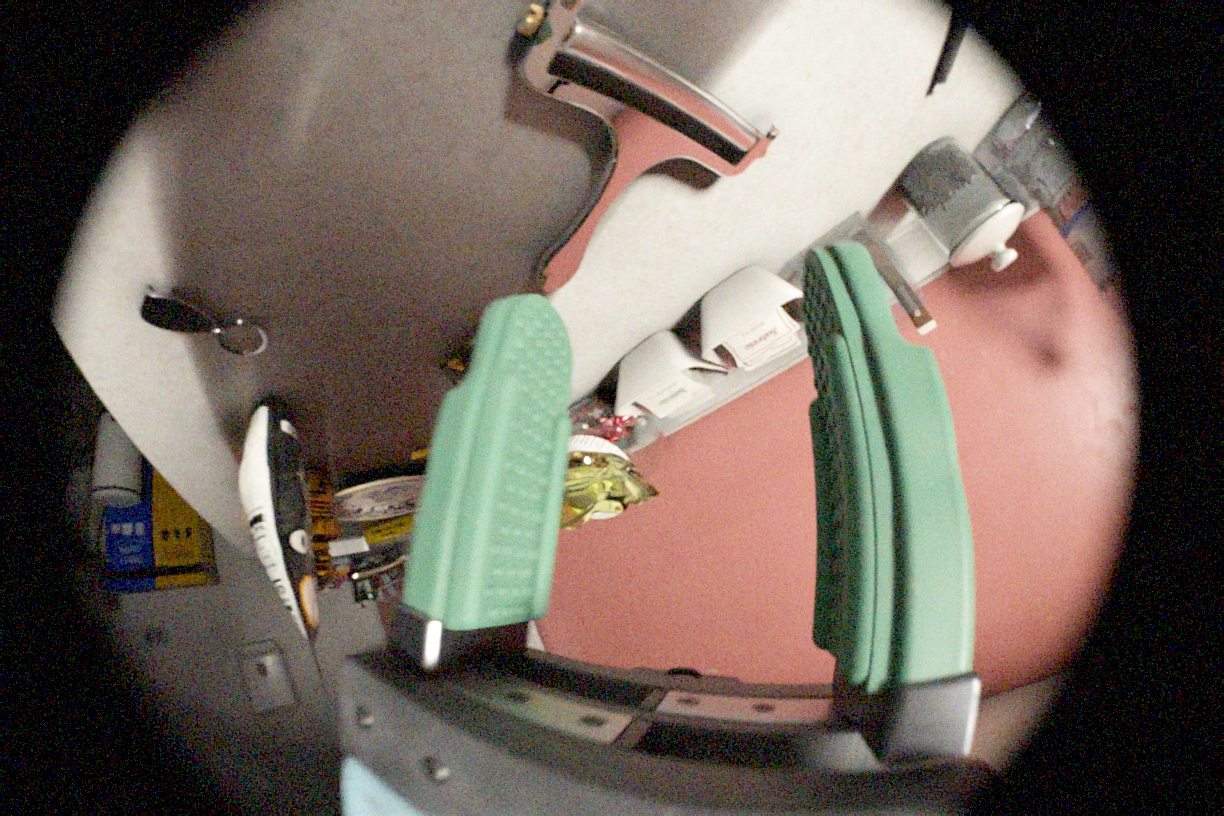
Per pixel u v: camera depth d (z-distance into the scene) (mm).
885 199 221
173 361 126
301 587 172
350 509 511
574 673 65
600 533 621
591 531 635
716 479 478
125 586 702
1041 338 188
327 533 328
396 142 103
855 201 219
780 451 417
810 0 70
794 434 404
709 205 198
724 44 94
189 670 927
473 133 113
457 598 53
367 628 1866
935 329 279
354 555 1122
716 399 459
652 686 59
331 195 110
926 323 205
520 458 73
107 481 672
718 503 475
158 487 1020
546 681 67
